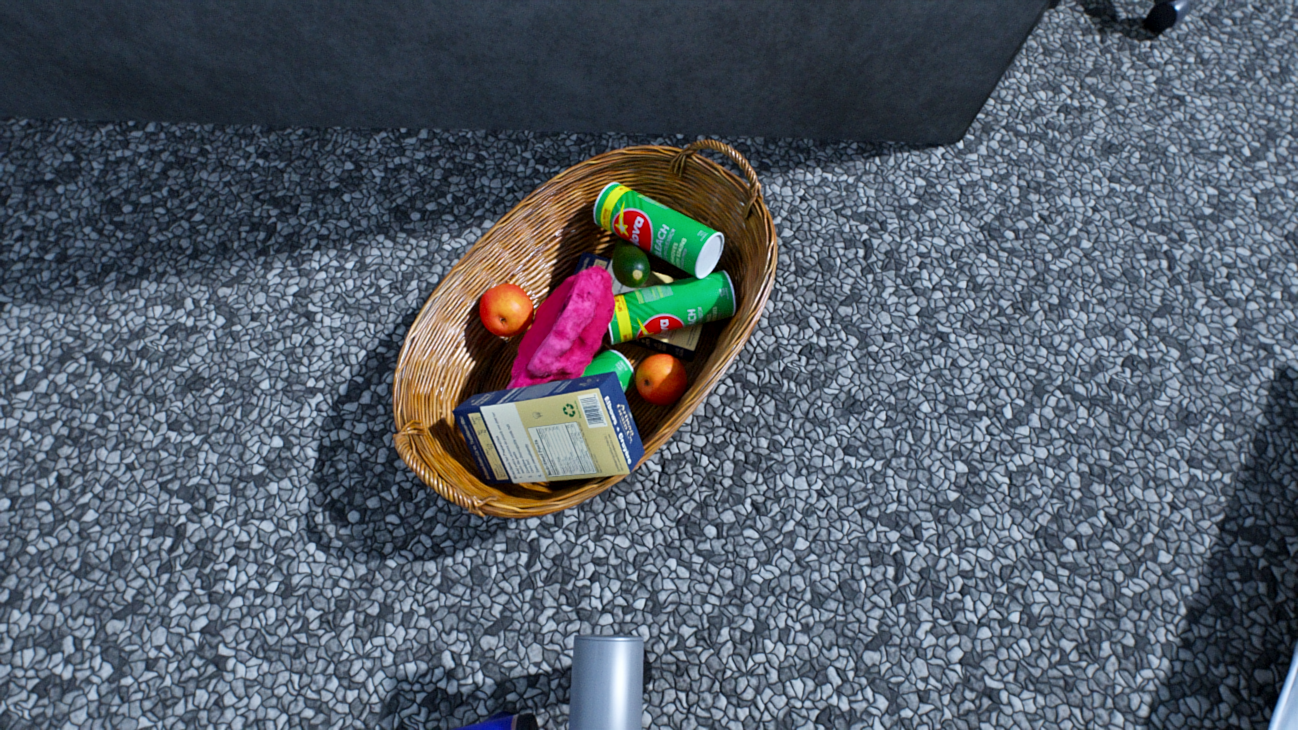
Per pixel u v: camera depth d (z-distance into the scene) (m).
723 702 0.772
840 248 1.004
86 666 0.789
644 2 0.850
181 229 1.023
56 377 0.930
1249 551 0.834
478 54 0.942
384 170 1.064
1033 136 1.085
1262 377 0.923
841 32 0.882
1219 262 0.993
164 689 0.779
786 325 0.955
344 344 0.947
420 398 0.766
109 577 0.828
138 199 1.045
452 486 0.695
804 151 1.074
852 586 0.820
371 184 1.053
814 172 1.058
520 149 1.078
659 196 0.916
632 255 0.811
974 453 0.883
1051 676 0.780
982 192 1.043
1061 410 0.905
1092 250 1.002
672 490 0.866
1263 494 0.861
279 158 1.074
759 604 0.813
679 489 0.867
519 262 0.876
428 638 0.799
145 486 0.871
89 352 0.945
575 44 0.919
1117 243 1.007
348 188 1.051
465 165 1.066
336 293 0.979
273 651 0.794
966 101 0.989
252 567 0.831
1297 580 0.821
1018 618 0.804
